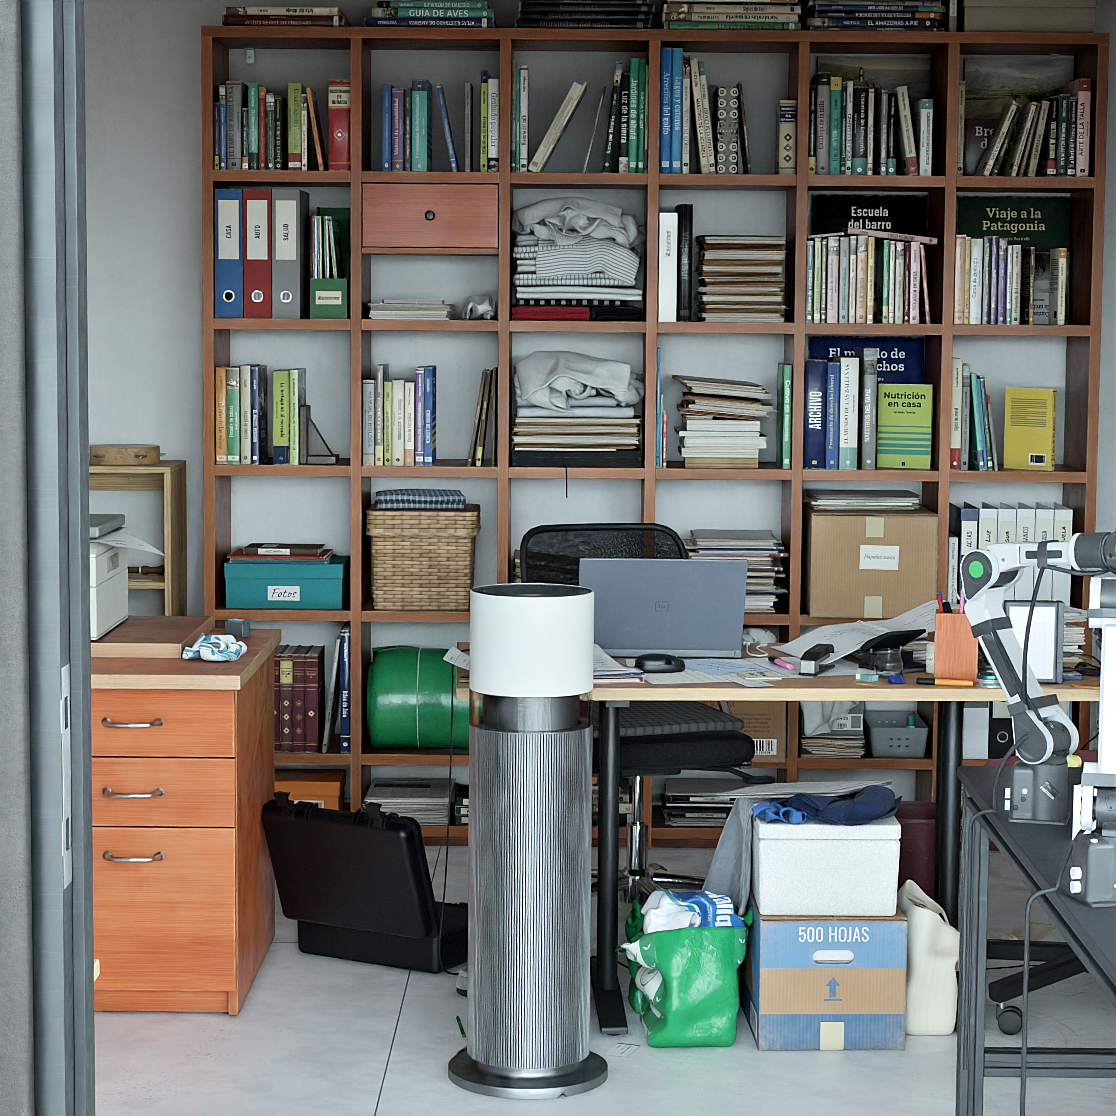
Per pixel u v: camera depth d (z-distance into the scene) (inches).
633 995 219.63
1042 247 289.60
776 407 292.77
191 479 293.77
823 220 289.67
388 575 282.56
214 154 277.71
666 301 278.80
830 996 208.17
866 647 218.18
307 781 285.12
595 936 245.17
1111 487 293.55
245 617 281.84
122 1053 206.19
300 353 292.33
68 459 99.22
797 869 207.71
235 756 214.49
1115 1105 194.97
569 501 293.89
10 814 98.90
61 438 98.05
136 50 289.06
